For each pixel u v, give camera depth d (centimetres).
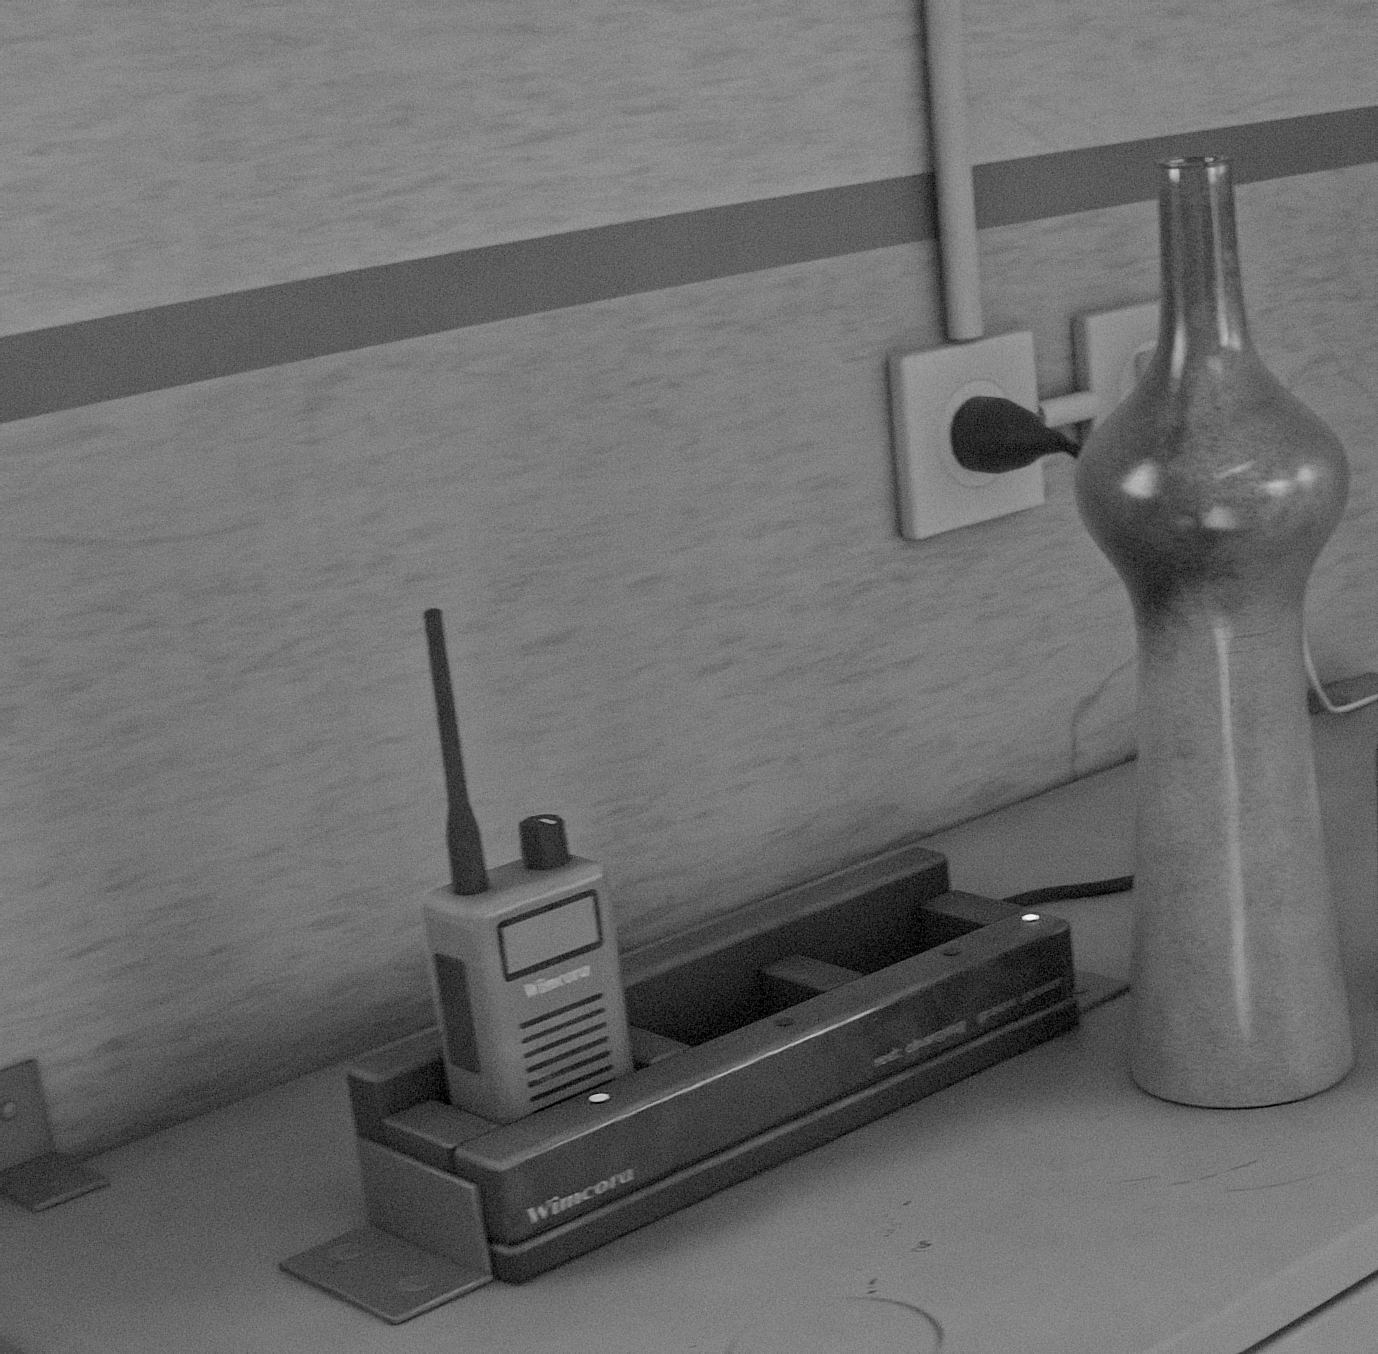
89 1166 104.8
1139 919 105.3
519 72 112.1
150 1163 104.9
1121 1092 107.1
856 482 130.2
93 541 102.3
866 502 130.9
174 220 102.1
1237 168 145.3
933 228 130.6
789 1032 102.0
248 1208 100.9
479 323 113.2
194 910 108.6
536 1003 96.1
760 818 129.8
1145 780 103.5
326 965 113.7
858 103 125.7
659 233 119.0
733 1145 100.6
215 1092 110.8
